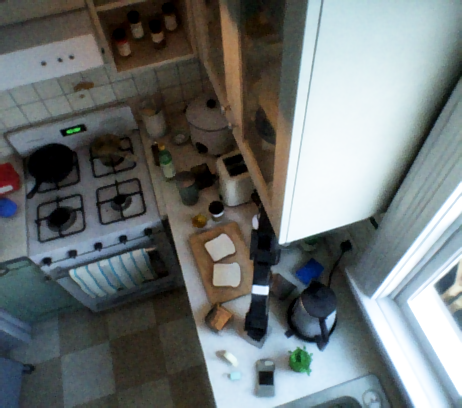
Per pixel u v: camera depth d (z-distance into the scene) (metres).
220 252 1.608
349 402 1.377
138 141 2.033
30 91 1.749
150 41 1.528
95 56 1.215
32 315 2.263
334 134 0.718
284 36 0.592
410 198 0.924
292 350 1.417
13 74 1.185
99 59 1.227
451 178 0.772
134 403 2.185
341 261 1.531
